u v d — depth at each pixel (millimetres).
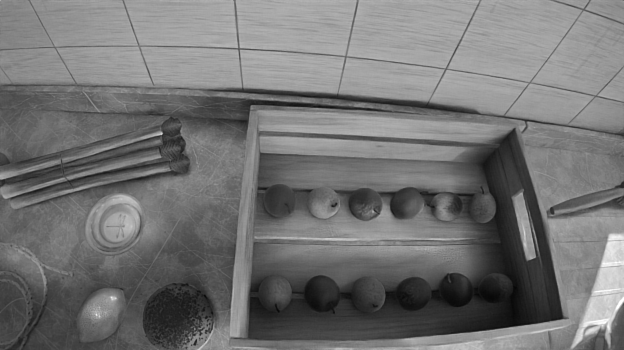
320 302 415
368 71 513
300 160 564
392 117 481
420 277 482
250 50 487
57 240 474
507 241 494
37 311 418
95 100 563
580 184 593
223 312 450
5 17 413
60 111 592
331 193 491
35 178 474
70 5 408
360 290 430
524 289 439
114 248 467
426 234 515
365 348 333
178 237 497
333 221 517
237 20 441
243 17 437
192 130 590
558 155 623
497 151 538
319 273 477
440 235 516
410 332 442
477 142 529
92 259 467
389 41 461
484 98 544
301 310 450
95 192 519
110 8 418
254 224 500
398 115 483
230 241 500
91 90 546
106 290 411
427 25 432
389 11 418
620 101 510
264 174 547
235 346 325
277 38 466
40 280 441
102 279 454
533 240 534
